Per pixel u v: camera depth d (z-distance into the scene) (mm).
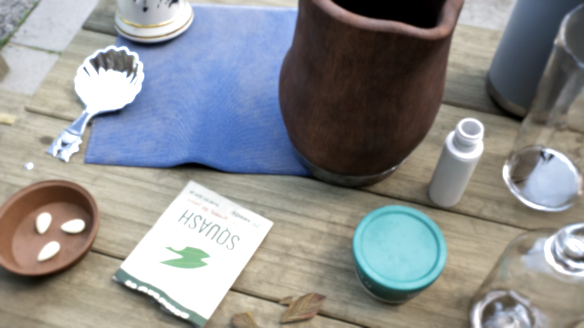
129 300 442
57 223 478
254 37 601
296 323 430
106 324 431
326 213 483
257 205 488
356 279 450
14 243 468
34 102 555
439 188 467
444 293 442
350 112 403
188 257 450
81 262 460
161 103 551
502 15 1879
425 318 432
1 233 457
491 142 523
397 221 434
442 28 347
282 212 484
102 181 503
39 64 1776
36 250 465
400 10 451
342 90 393
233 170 505
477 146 424
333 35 365
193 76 567
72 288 448
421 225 432
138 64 542
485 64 577
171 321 432
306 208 486
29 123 541
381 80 379
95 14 625
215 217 474
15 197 469
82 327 430
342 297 441
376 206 486
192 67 576
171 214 477
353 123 409
